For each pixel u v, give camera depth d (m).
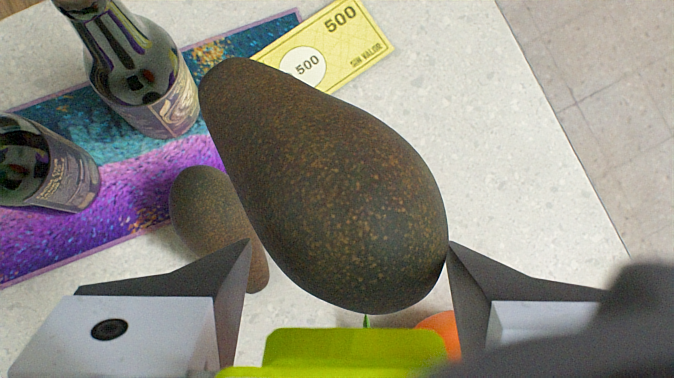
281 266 0.184
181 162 0.485
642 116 1.520
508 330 0.131
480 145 0.514
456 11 0.519
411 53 0.512
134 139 0.482
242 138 0.188
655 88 1.528
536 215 0.515
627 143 1.511
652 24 1.537
